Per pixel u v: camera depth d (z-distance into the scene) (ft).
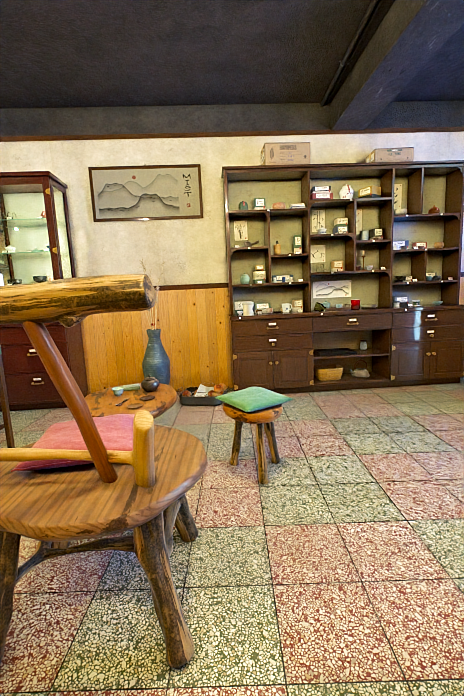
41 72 8.750
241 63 8.766
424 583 3.731
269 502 5.306
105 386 11.653
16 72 8.706
